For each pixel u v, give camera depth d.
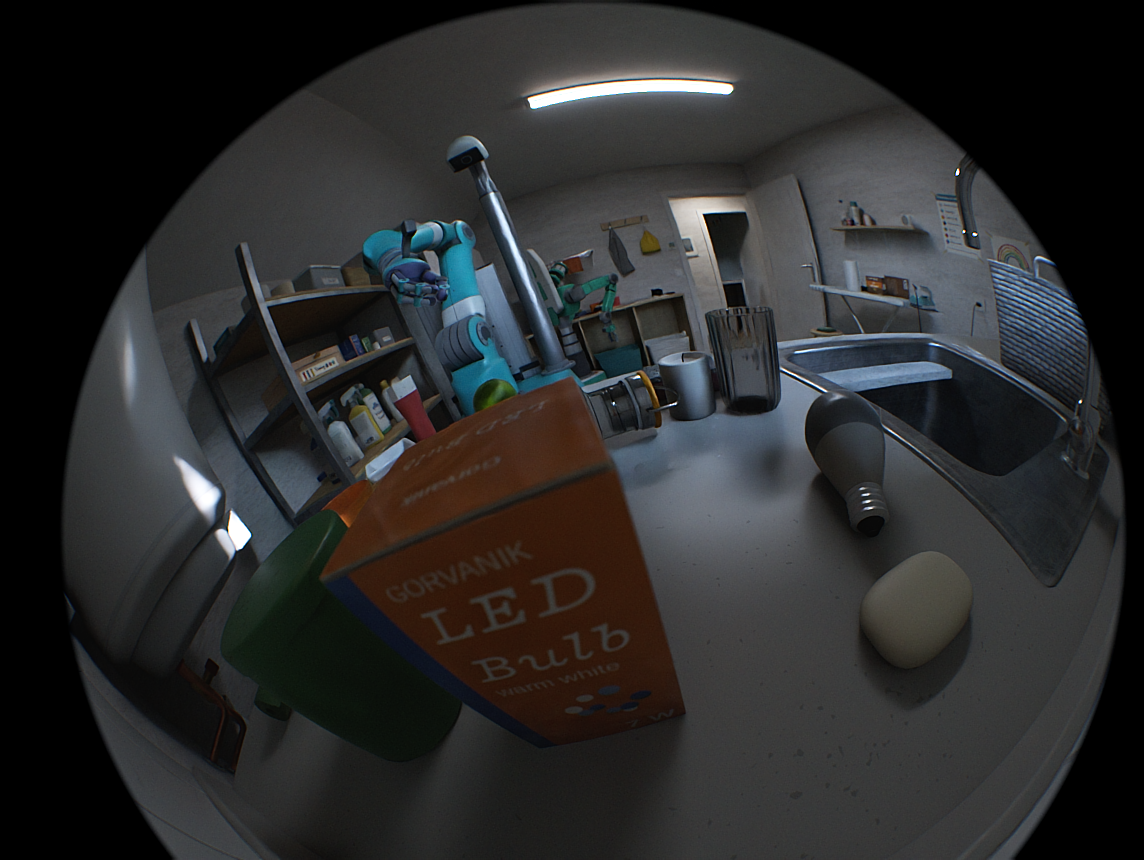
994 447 0.278
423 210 1.381
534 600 0.066
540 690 0.090
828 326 2.301
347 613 0.103
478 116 0.638
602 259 2.633
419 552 0.055
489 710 0.096
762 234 2.269
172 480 0.189
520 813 0.104
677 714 0.120
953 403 0.361
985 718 0.051
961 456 0.380
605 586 0.066
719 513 0.205
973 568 0.100
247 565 0.644
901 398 0.434
